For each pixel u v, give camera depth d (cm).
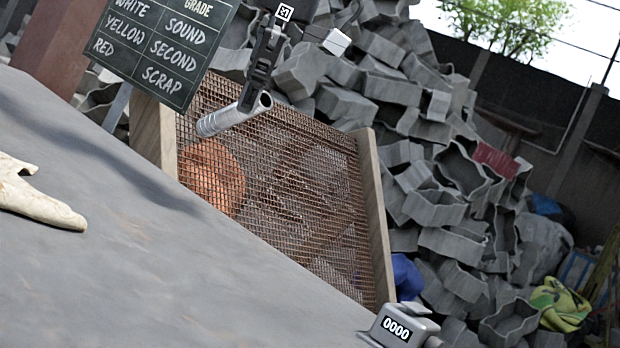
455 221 311.3
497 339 298.5
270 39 84.1
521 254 408.5
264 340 60.9
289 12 87.1
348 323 78.2
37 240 58.4
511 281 407.1
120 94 126.2
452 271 295.0
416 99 349.6
